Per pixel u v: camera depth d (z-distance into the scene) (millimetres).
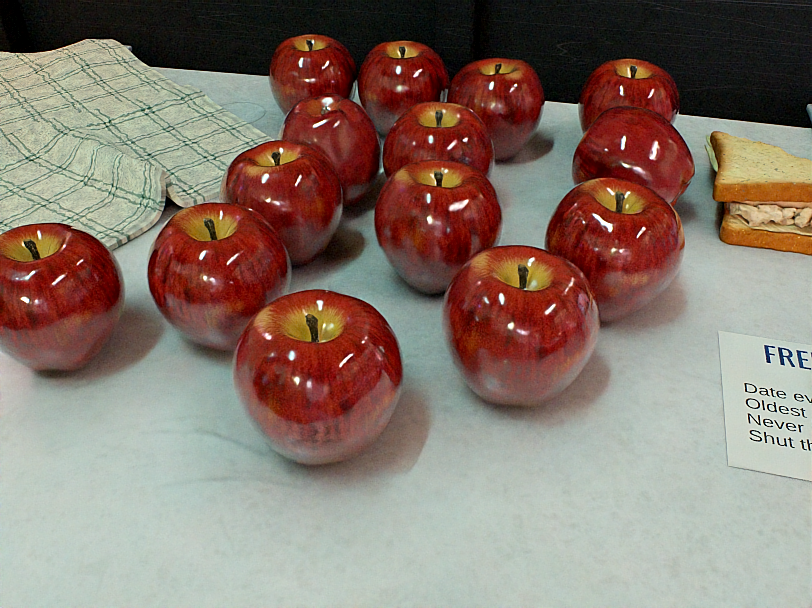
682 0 700
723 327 409
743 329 407
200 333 370
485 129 475
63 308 347
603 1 722
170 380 383
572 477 327
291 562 296
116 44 798
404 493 322
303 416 290
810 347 393
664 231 371
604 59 755
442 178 409
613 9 723
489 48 783
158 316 427
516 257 346
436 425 354
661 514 310
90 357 378
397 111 572
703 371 380
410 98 565
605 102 528
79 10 896
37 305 342
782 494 317
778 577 285
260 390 293
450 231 391
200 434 352
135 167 515
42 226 374
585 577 287
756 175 470
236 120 637
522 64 543
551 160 576
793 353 389
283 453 312
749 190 461
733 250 470
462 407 364
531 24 755
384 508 316
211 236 374
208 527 310
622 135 454
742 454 335
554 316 316
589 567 291
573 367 327
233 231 369
